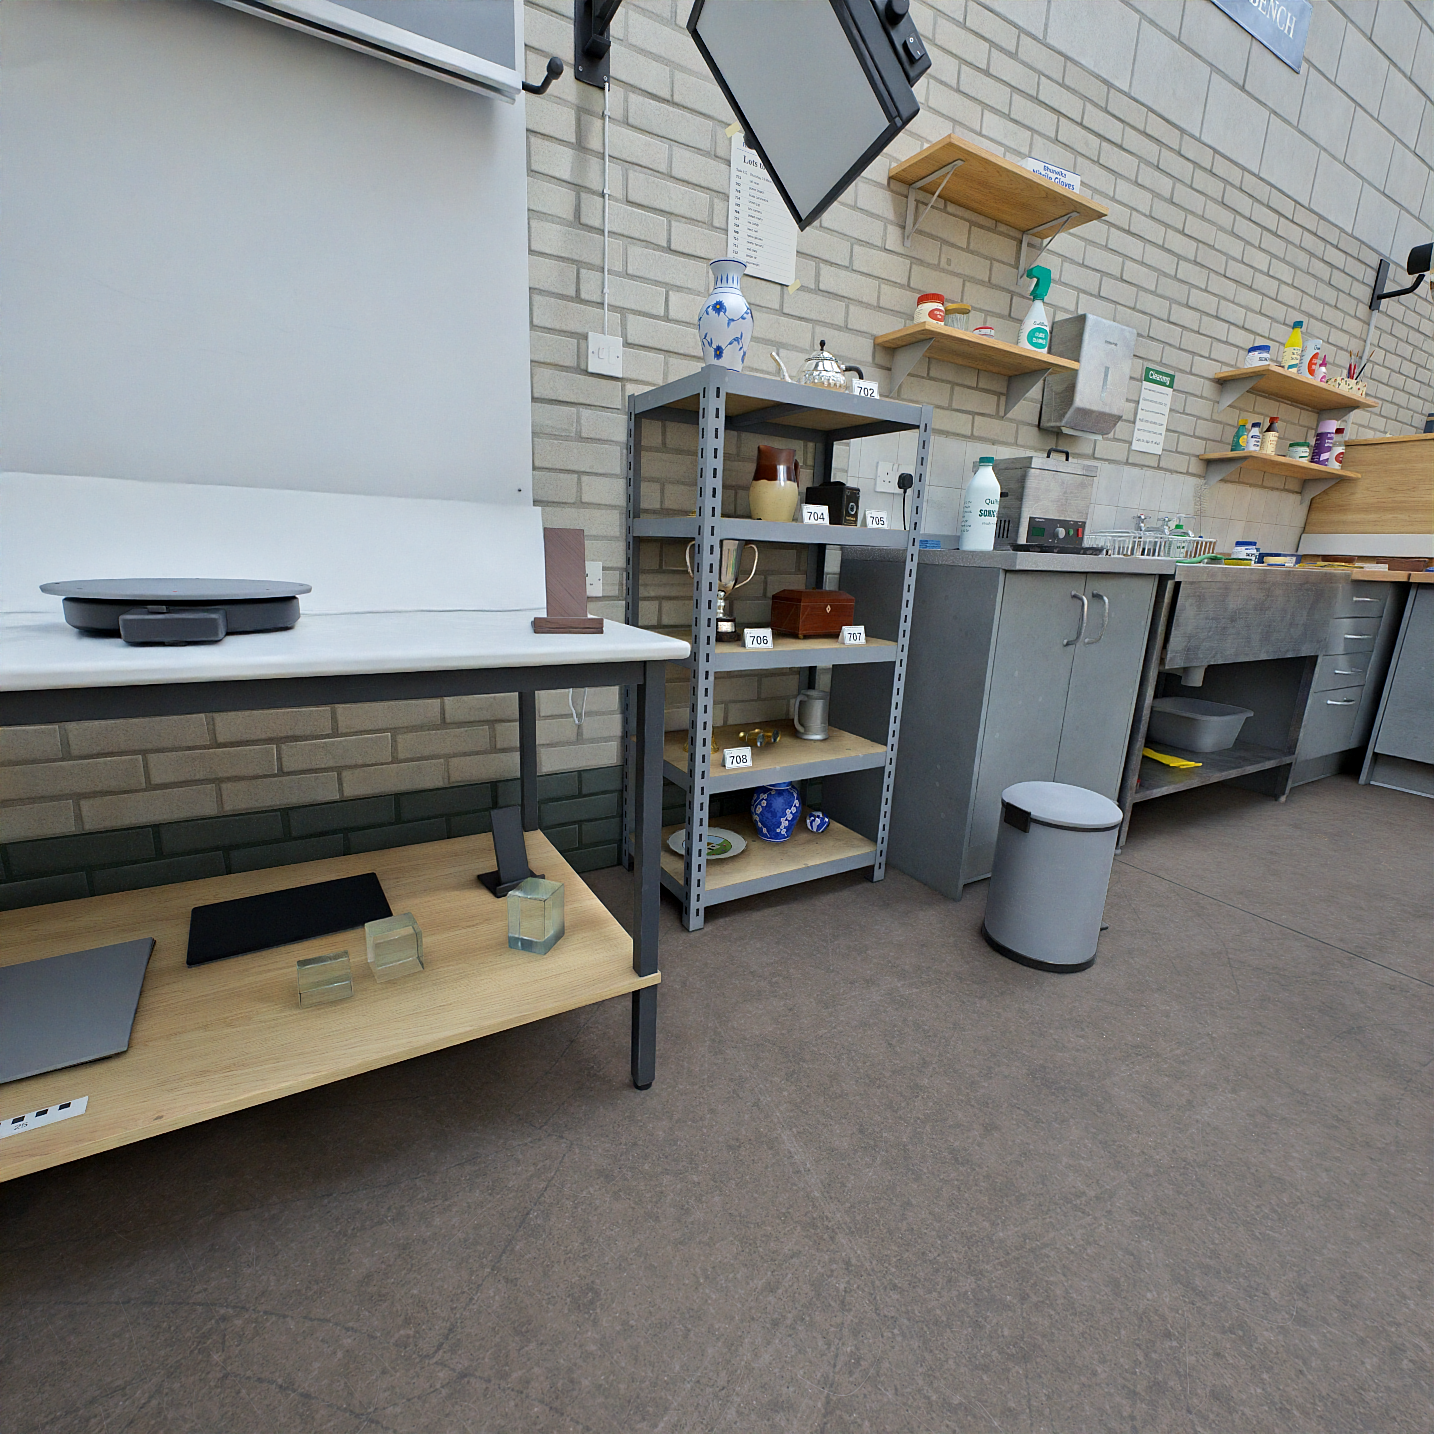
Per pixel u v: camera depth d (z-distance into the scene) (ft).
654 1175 3.377
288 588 3.040
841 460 6.842
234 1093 2.840
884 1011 4.659
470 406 5.053
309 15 3.886
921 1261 3.020
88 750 4.431
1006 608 5.642
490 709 5.653
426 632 3.222
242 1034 3.172
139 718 4.531
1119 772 7.068
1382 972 5.365
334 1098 3.753
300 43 4.163
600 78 5.024
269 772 4.963
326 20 3.920
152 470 4.253
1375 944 5.767
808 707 6.389
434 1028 3.263
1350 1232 3.237
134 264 4.015
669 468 5.971
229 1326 2.663
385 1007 3.393
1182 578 6.616
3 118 3.648
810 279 6.248
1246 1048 4.449
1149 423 9.143
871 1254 3.041
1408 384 12.783
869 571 6.749
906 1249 3.069
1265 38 8.614
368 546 4.483
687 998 4.706
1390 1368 2.689
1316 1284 2.994
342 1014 3.331
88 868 4.571
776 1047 4.279
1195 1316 2.845
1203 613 6.989
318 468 4.675
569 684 3.170
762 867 5.938
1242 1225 3.249
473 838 5.332
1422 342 12.717
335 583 4.265
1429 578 9.252
